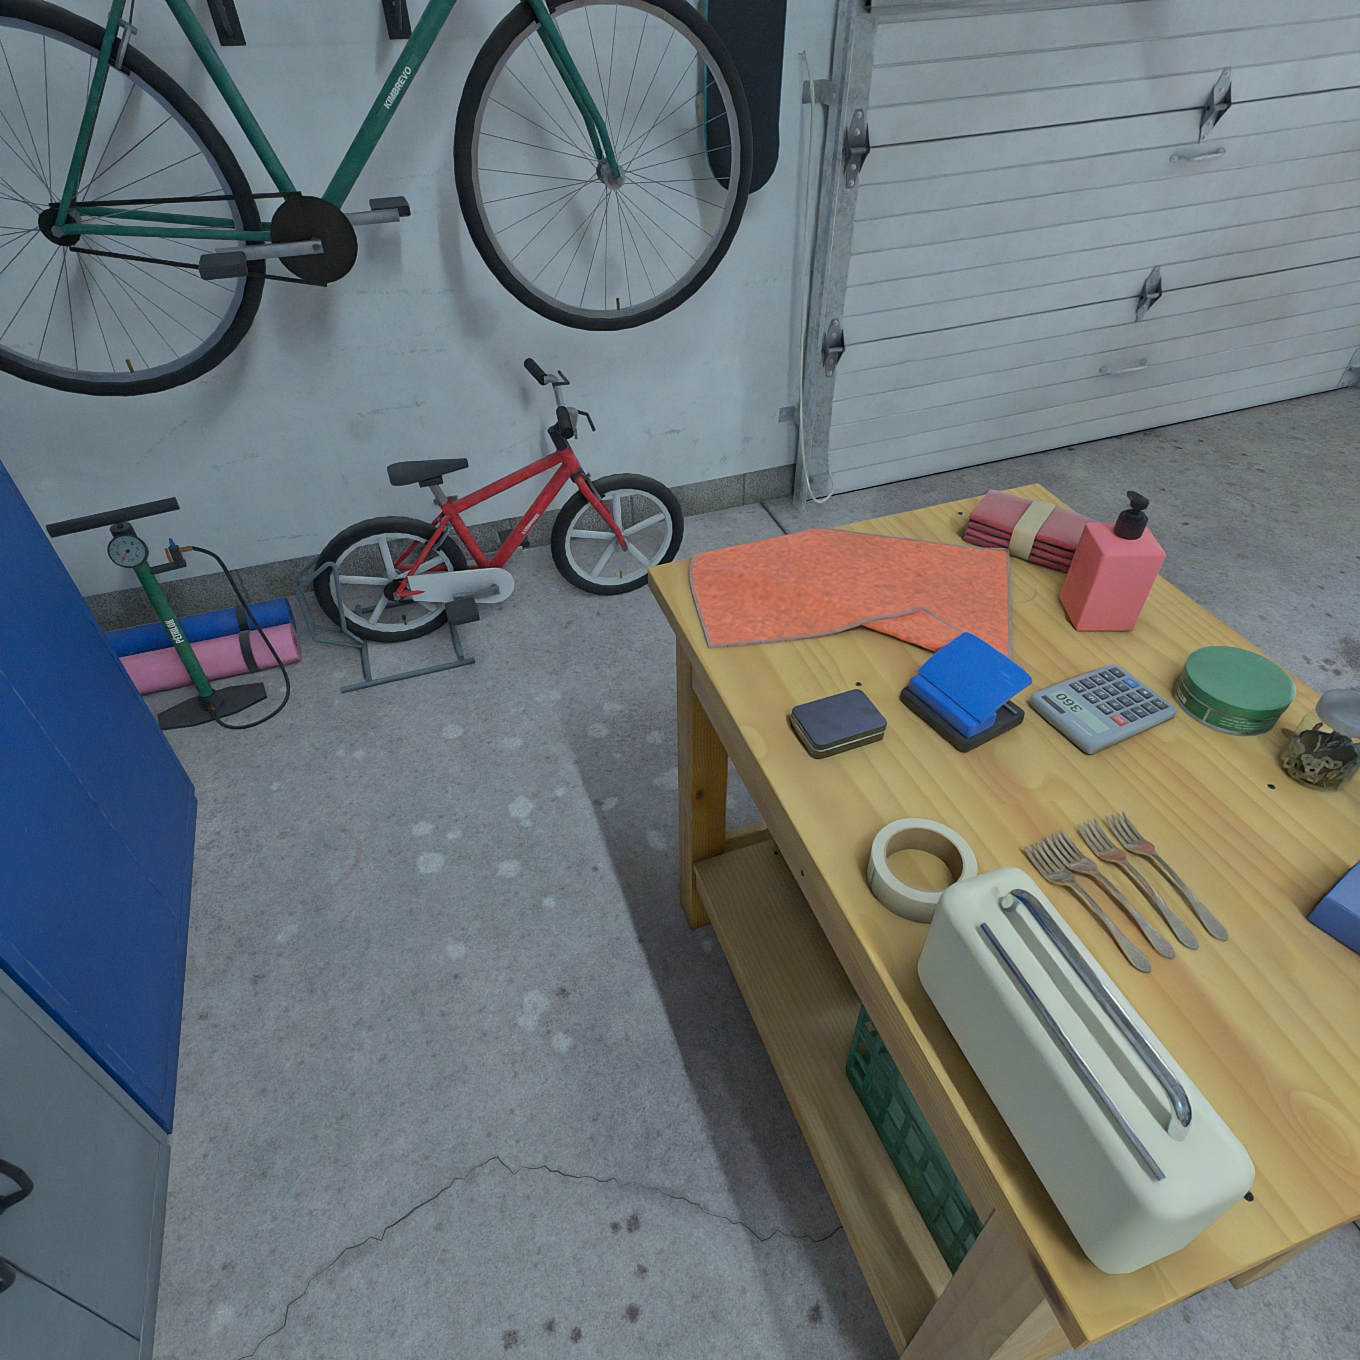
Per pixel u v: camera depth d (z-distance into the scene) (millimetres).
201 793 2136
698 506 3024
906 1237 1222
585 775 2162
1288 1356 1325
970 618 1225
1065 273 2857
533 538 2883
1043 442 3293
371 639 2497
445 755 2218
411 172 2124
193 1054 1665
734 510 3063
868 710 1062
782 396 2855
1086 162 2639
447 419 2530
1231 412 3549
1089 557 1165
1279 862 927
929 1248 1213
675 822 2051
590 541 2929
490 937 1835
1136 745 1051
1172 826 962
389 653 2513
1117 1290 654
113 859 1565
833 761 1036
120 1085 1423
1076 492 3120
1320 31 2637
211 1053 1666
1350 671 2413
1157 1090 606
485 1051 1658
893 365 2857
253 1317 1367
